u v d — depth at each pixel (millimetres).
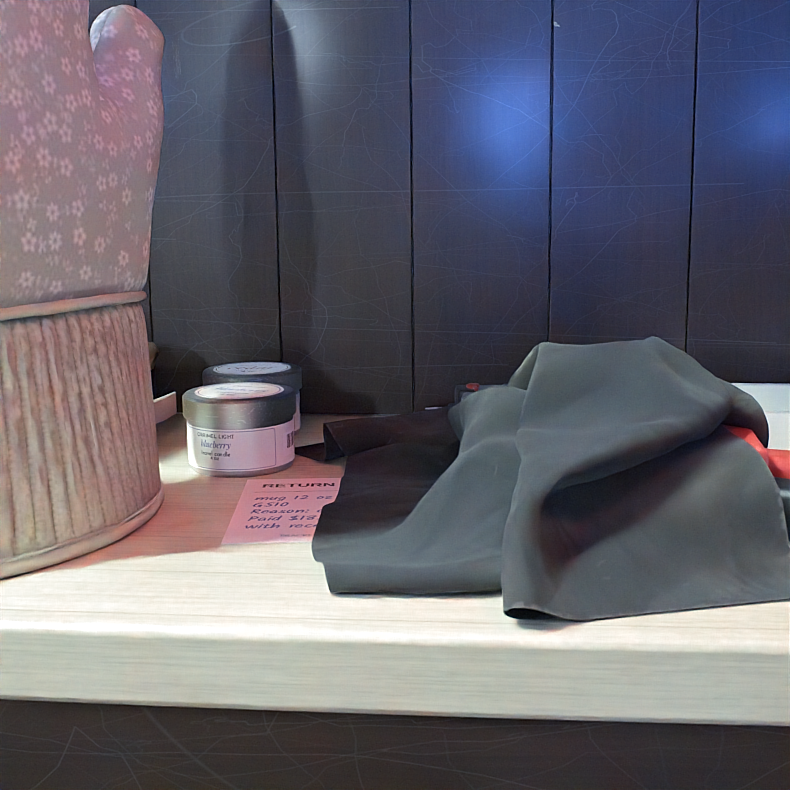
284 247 723
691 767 371
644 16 673
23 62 405
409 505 492
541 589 360
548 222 703
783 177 683
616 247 702
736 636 350
